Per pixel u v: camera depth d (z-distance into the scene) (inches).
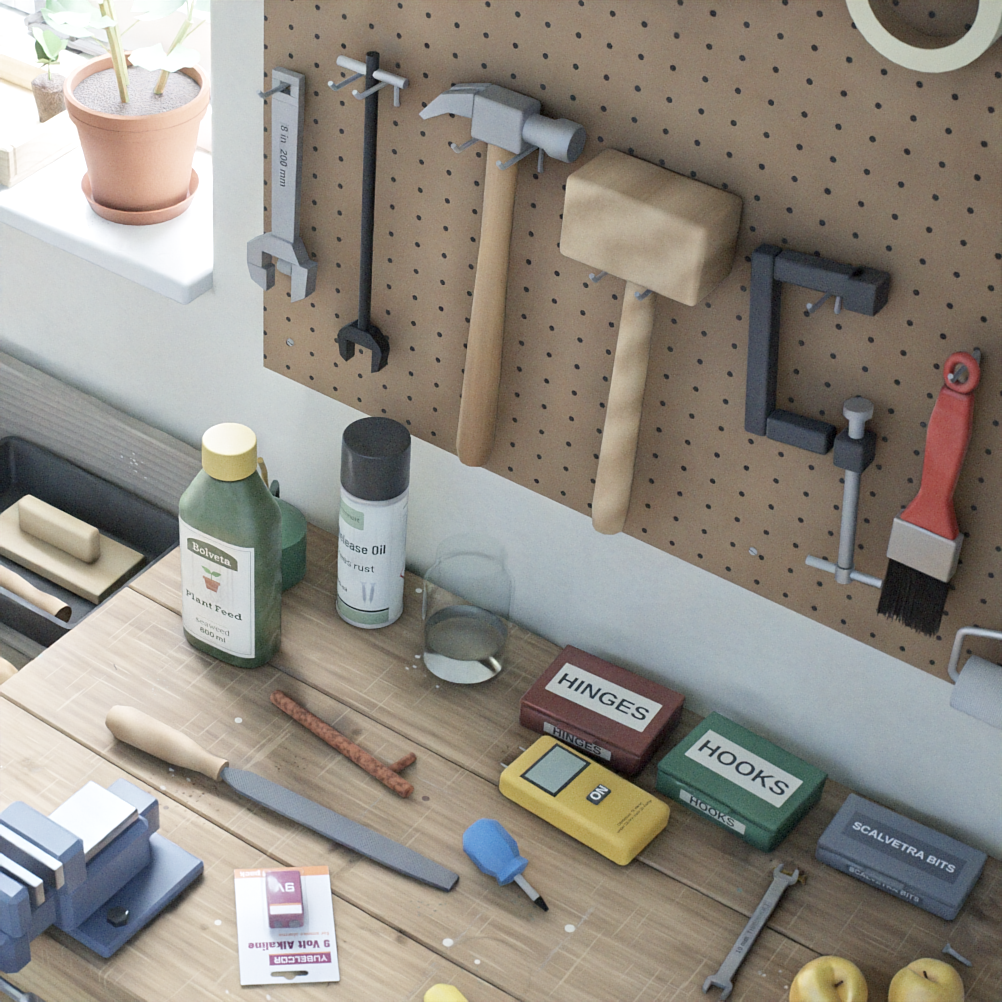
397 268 66.70
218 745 66.74
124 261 74.54
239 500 65.80
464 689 68.84
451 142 62.79
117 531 80.43
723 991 58.53
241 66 68.16
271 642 69.36
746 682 67.14
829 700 65.25
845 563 59.26
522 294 63.94
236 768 65.94
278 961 59.69
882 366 56.88
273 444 76.18
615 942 60.36
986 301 53.79
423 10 61.01
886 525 59.37
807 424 58.13
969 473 56.69
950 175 52.71
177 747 65.43
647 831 62.71
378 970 59.57
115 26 74.44
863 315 56.49
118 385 80.20
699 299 57.02
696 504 63.58
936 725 62.95
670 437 62.96
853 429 57.08
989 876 62.10
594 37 57.70
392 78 61.84
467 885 62.15
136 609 71.80
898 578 58.11
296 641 70.62
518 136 59.26
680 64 56.35
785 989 58.85
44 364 82.56
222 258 73.14
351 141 65.30
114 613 71.62
